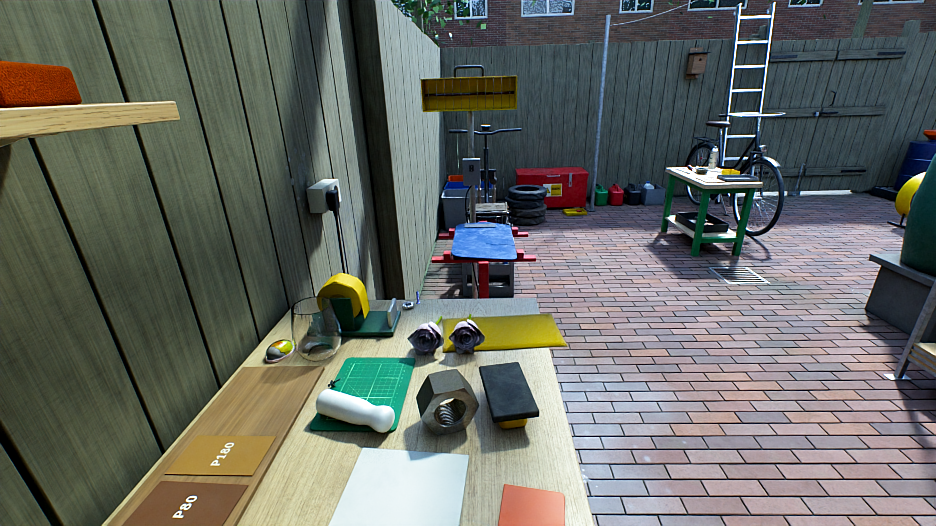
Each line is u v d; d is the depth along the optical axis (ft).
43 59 1.486
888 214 14.594
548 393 2.234
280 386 2.310
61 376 1.524
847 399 6.276
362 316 2.978
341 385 2.326
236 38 2.651
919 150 15.500
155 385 1.963
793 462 5.268
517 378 2.153
